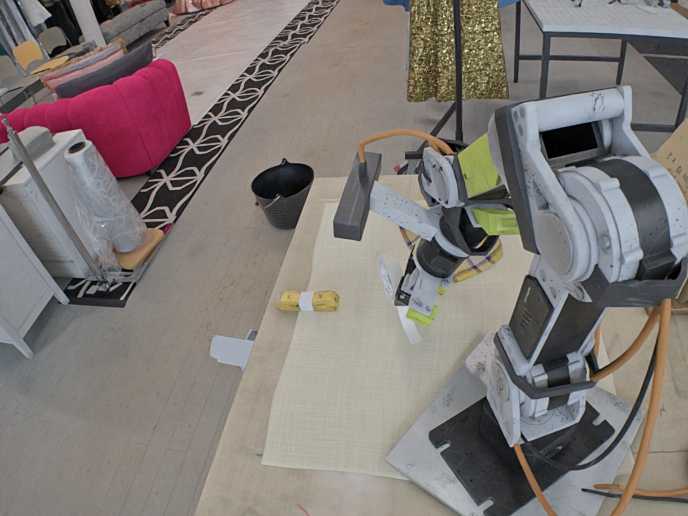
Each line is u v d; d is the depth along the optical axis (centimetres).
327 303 66.9
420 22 217.3
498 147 28.7
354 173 51.4
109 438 155.6
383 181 92.0
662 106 277.3
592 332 34.0
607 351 55.5
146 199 278.2
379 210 50.6
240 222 243.9
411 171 239.9
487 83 233.2
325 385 59.0
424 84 241.1
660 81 307.1
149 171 299.4
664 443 44.8
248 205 254.8
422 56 229.7
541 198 26.0
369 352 61.9
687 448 43.5
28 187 189.1
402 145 278.6
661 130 219.5
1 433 160.8
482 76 230.2
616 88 25.1
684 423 45.8
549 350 34.3
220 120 350.8
